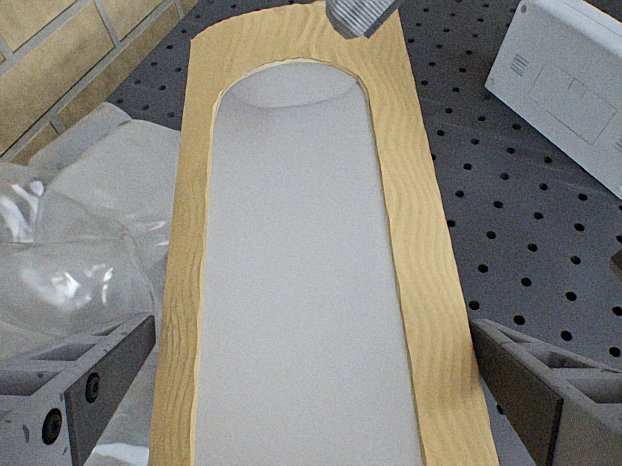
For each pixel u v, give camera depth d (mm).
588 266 262
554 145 314
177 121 347
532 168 304
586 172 306
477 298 255
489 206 289
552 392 66
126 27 521
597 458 56
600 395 71
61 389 62
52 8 427
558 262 265
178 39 406
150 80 376
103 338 82
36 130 455
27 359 72
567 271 261
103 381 73
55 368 69
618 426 55
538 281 259
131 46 538
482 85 352
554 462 66
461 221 284
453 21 400
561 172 301
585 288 255
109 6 489
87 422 68
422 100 346
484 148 316
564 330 242
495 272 263
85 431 67
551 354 82
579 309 248
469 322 99
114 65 523
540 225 279
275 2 431
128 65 543
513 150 316
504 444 214
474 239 276
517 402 76
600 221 279
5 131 424
